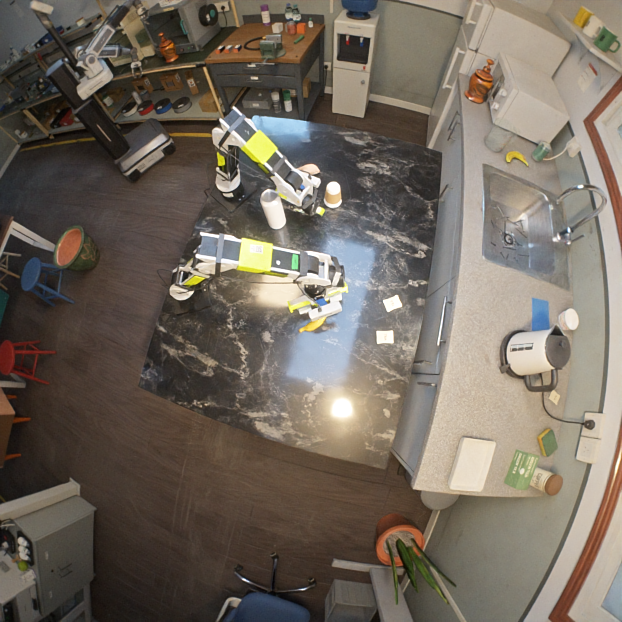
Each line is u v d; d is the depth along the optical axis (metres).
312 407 0.861
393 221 1.003
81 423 1.690
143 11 1.058
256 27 1.610
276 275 0.656
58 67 0.941
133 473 1.605
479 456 0.783
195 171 2.173
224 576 1.408
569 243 0.888
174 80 2.163
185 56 1.572
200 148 2.240
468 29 1.058
